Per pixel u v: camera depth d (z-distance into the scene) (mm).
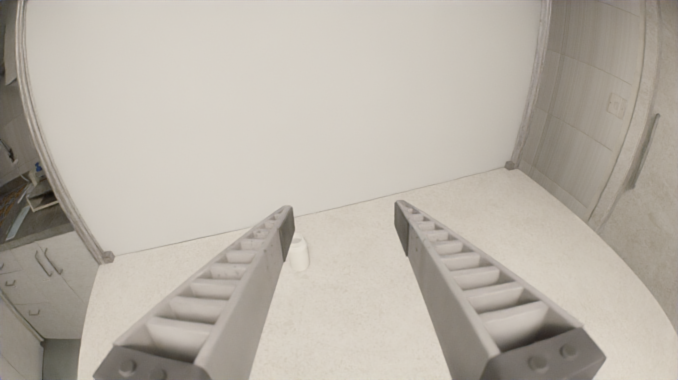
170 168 584
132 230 628
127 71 431
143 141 525
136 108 480
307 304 563
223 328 60
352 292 587
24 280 682
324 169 733
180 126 542
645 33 452
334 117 660
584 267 574
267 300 98
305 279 616
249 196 702
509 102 816
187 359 61
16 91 678
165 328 58
